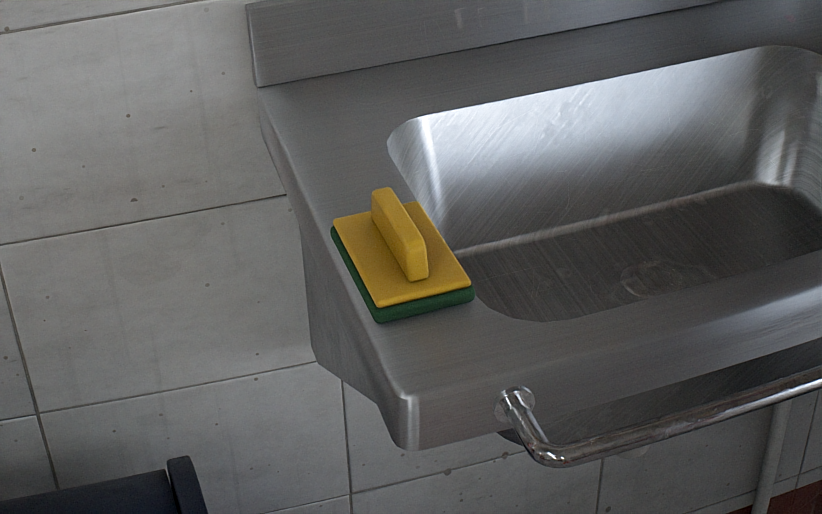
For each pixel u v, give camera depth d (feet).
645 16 3.502
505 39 3.432
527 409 2.137
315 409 3.887
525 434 2.080
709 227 3.201
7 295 3.496
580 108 3.194
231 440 3.870
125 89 3.310
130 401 3.726
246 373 3.769
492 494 4.229
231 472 3.927
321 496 4.054
